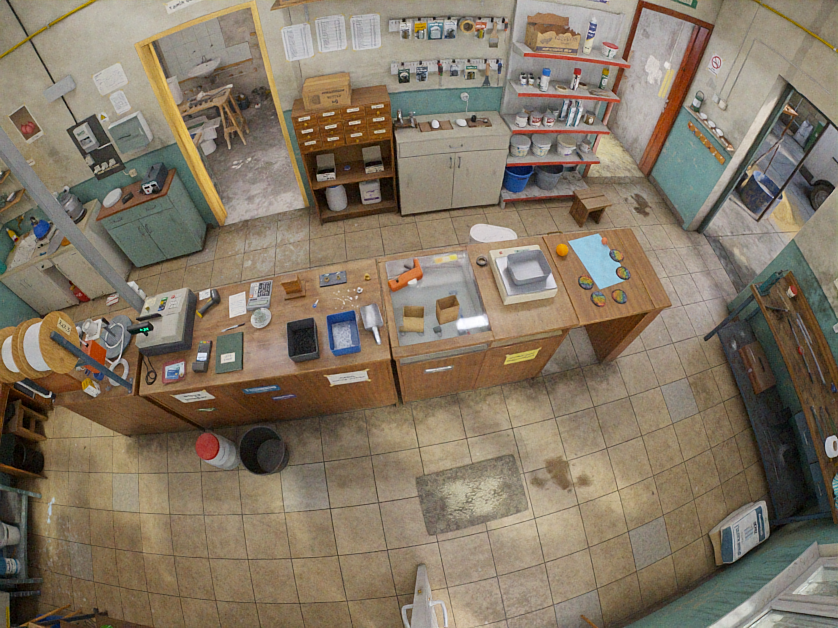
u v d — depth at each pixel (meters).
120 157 2.445
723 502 2.208
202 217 3.381
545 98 2.927
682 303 3.115
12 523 1.710
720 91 2.413
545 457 2.498
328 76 2.420
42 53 1.333
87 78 1.703
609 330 2.611
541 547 2.192
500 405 2.690
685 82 2.792
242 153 4.170
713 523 2.135
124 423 2.169
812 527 1.553
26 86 1.451
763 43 1.694
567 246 2.220
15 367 1.134
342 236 3.442
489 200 3.528
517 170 3.548
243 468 2.434
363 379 2.109
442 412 2.668
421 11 2.131
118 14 1.425
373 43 2.309
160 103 2.195
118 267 3.080
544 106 3.005
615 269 2.141
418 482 2.422
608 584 2.014
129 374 1.793
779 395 2.397
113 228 2.707
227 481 2.378
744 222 3.749
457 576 2.112
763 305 2.120
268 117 4.576
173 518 2.196
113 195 2.615
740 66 2.054
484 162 3.101
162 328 1.747
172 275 3.263
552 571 2.100
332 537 2.231
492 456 2.512
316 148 2.743
